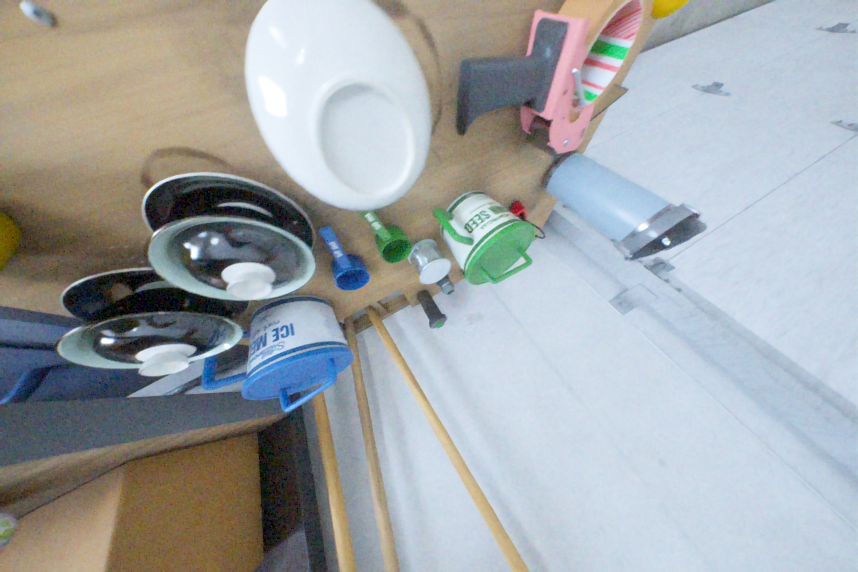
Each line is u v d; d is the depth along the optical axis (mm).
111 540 205
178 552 240
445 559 350
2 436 156
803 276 475
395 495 396
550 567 335
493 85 175
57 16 93
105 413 205
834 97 809
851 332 411
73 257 155
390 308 569
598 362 476
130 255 171
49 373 278
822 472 359
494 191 350
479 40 177
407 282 443
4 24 89
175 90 122
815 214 554
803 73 922
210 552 264
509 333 528
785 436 386
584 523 356
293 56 85
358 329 547
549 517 363
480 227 276
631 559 332
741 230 551
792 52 1033
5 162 113
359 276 324
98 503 219
